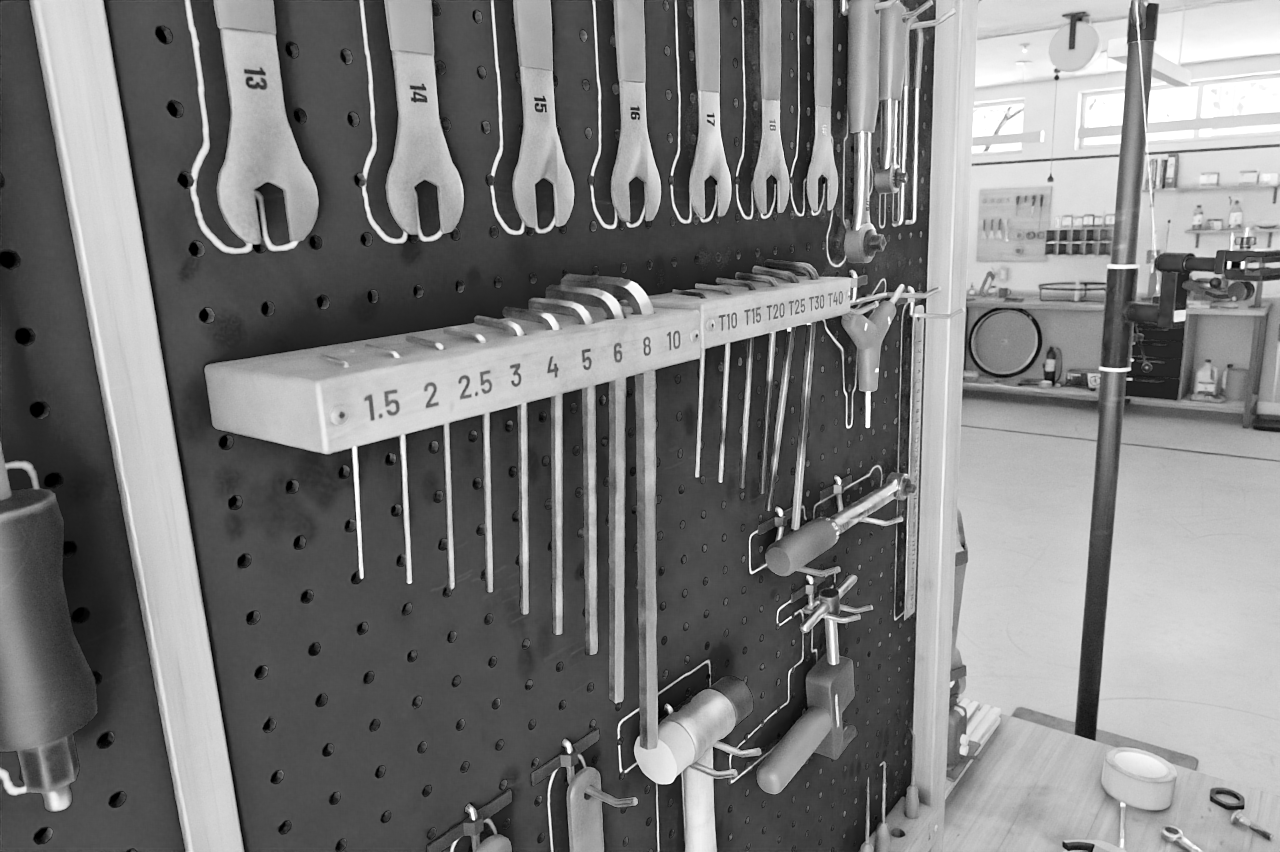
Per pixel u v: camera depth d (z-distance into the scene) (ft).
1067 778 5.061
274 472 1.261
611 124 1.720
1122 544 15.986
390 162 1.350
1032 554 15.704
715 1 1.848
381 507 1.408
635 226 1.810
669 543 2.027
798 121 2.255
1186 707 10.880
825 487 2.604
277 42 1.195
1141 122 8.071
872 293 2.701
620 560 1.593
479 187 1.488
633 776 2.021
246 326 1.206
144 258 1.085
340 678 1.385
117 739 1.136
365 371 1.061
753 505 2.297
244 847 1.291
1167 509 17.645
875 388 2.603
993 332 28.668
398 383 1.094
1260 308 22.898
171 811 1.201
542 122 1.521
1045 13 19.609
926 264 2.999
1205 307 23.520
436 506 1.494
